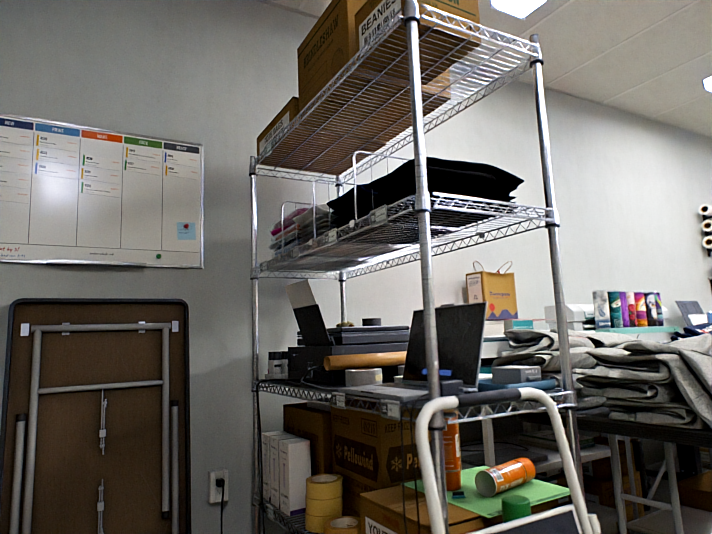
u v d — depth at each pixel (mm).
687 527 2041
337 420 1734
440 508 935
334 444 1747
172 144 2182
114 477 1836
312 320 1774
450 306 1430
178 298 2112
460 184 1227
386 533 1278
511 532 990
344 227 1399
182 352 2053
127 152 2085
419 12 1253
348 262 2058
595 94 3644
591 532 1078
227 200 2277
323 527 1553
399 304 2654
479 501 1295
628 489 2731
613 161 3786
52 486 1743
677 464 3617
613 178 3755
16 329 1801
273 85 2476
